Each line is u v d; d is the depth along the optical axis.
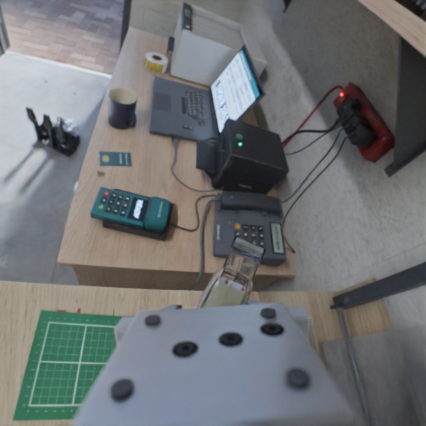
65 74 1.813
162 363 0.067
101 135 0.685
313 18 0.795
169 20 1.524
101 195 0.549
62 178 1.367
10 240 1.099
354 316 0.500
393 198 0.487
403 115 0.367
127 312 0.365
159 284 0.685
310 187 0.738
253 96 0.718
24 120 1.462
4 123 1.396
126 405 0.052
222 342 0.076
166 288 0.725
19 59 1.716
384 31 0.532
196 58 0.915
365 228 0.543
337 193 0.635
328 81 0.704
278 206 0.676
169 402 0.053
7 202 1.179
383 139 0.481
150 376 0.062
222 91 0.883
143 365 0.066
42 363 0.290
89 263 0.501
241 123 0.704
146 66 0.936
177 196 0.675
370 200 0.539
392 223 0.483
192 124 0.833
